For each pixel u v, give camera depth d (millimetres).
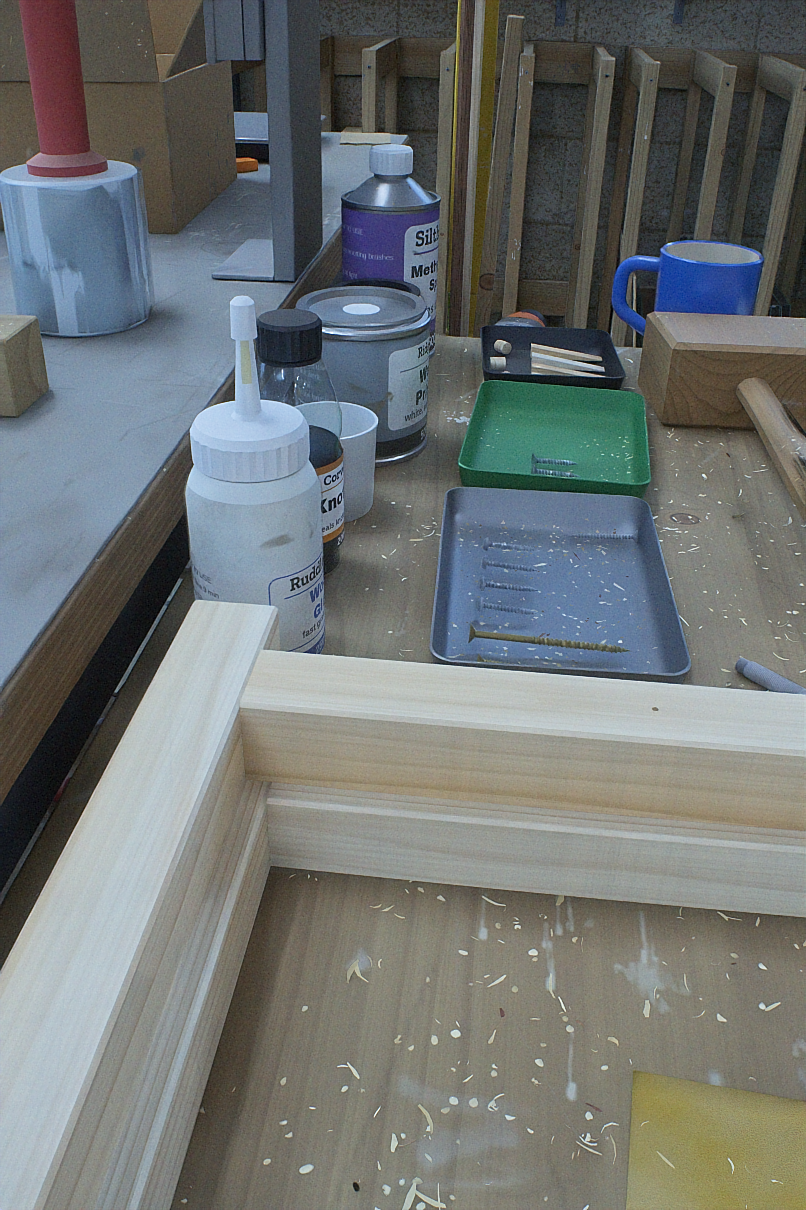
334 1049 326
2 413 571
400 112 2698
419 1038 330
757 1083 317
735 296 801
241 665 380
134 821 312
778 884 365
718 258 854
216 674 375
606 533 615
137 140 898
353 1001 341
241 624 403
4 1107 233
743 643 523
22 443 543
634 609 545
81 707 589
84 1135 238
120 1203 249
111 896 287
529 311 1185
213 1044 318
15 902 373
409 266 813
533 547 599
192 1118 298
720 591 565
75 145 653
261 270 820
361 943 361
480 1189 289
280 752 371
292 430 435
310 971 351
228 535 442
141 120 889
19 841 519
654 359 772
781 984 349
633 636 524
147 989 279
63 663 416
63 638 414
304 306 667
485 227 1334
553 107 2649
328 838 378
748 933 368
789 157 2178
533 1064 323
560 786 365
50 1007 256
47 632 402
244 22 701
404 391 670
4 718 367
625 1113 309
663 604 529
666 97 2604
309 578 468
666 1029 334
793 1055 326
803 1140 301
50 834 402
